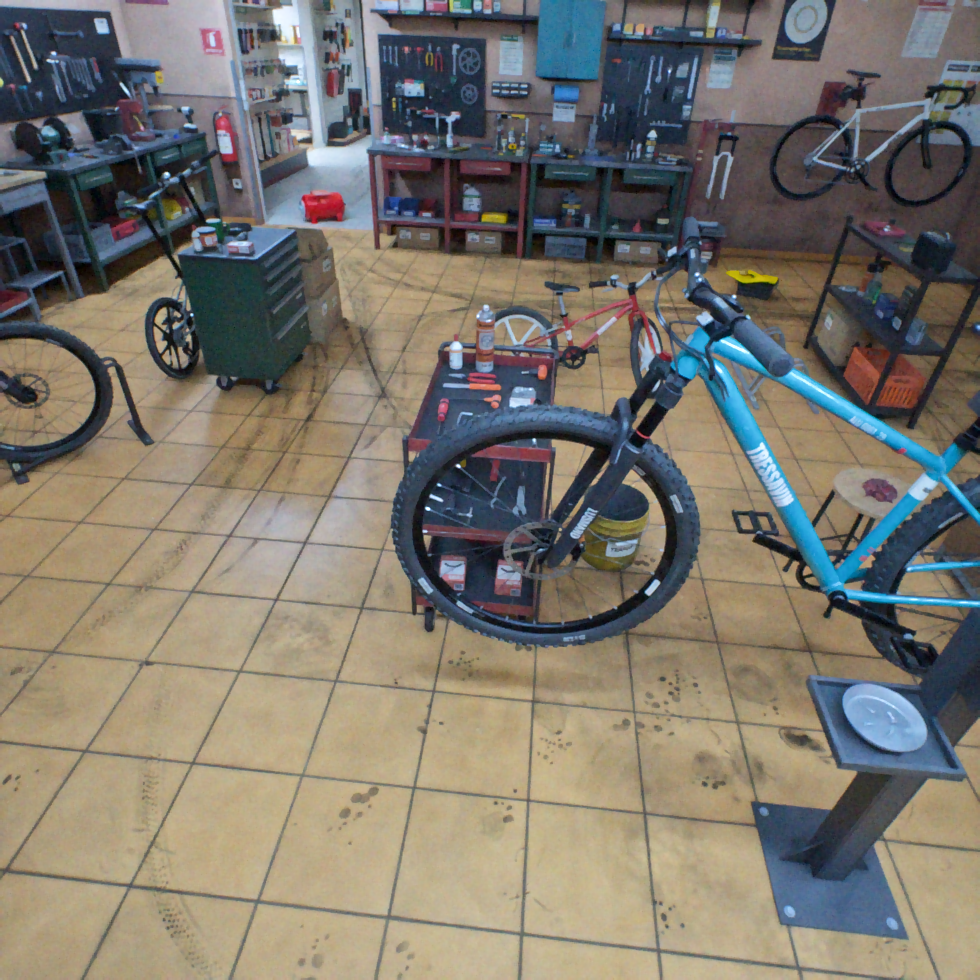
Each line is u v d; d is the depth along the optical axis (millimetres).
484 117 6102
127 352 4204
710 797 1880
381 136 6281
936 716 1269
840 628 2443
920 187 6104
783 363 809
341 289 5342
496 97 5996
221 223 3488
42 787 1832
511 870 1696
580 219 6402
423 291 5375
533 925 1594
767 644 2365
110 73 5775
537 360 2323
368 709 2079
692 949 1564
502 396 2144
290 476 3125
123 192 5779
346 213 7479
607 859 1728
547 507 1915
